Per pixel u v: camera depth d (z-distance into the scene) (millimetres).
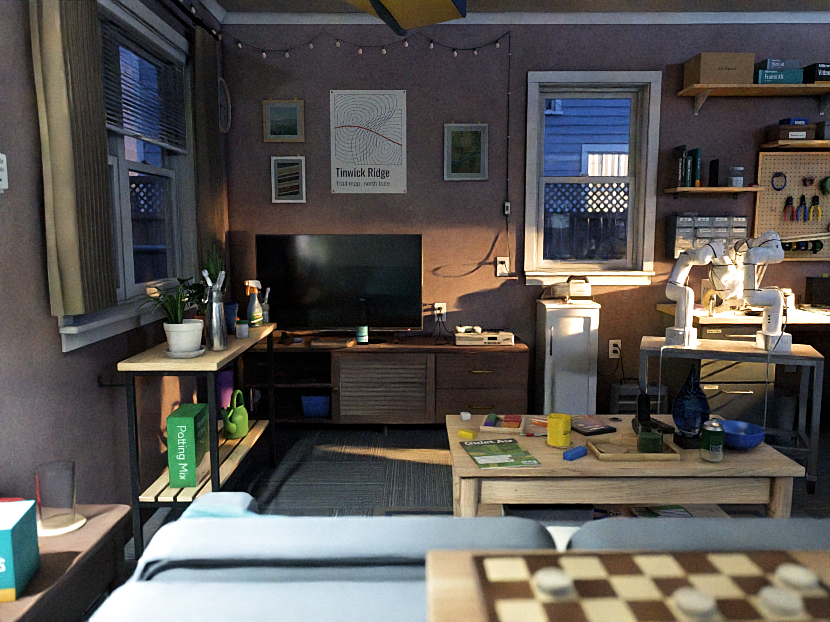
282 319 3809
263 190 3945
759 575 563
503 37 3842
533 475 2063
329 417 3713
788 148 3923
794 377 4091
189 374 2337
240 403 3134
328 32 3836
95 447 2322
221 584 796
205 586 792
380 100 3881
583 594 533
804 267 4009
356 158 3921
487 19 3813
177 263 3357
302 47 3846
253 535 832
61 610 1212
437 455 3527
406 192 3947
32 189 1943
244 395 3682
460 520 862
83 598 1292
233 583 799
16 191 1866
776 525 852
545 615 504
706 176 3942
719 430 2087
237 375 4081
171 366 2313
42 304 1994
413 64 3859
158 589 786
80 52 2026
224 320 2551
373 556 808
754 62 3863
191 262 3408
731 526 850
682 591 520
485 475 2063
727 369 3479
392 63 3858
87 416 2265
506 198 3954
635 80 3858
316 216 3964
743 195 3956
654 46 3850
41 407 1988
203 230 3272
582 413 3806
